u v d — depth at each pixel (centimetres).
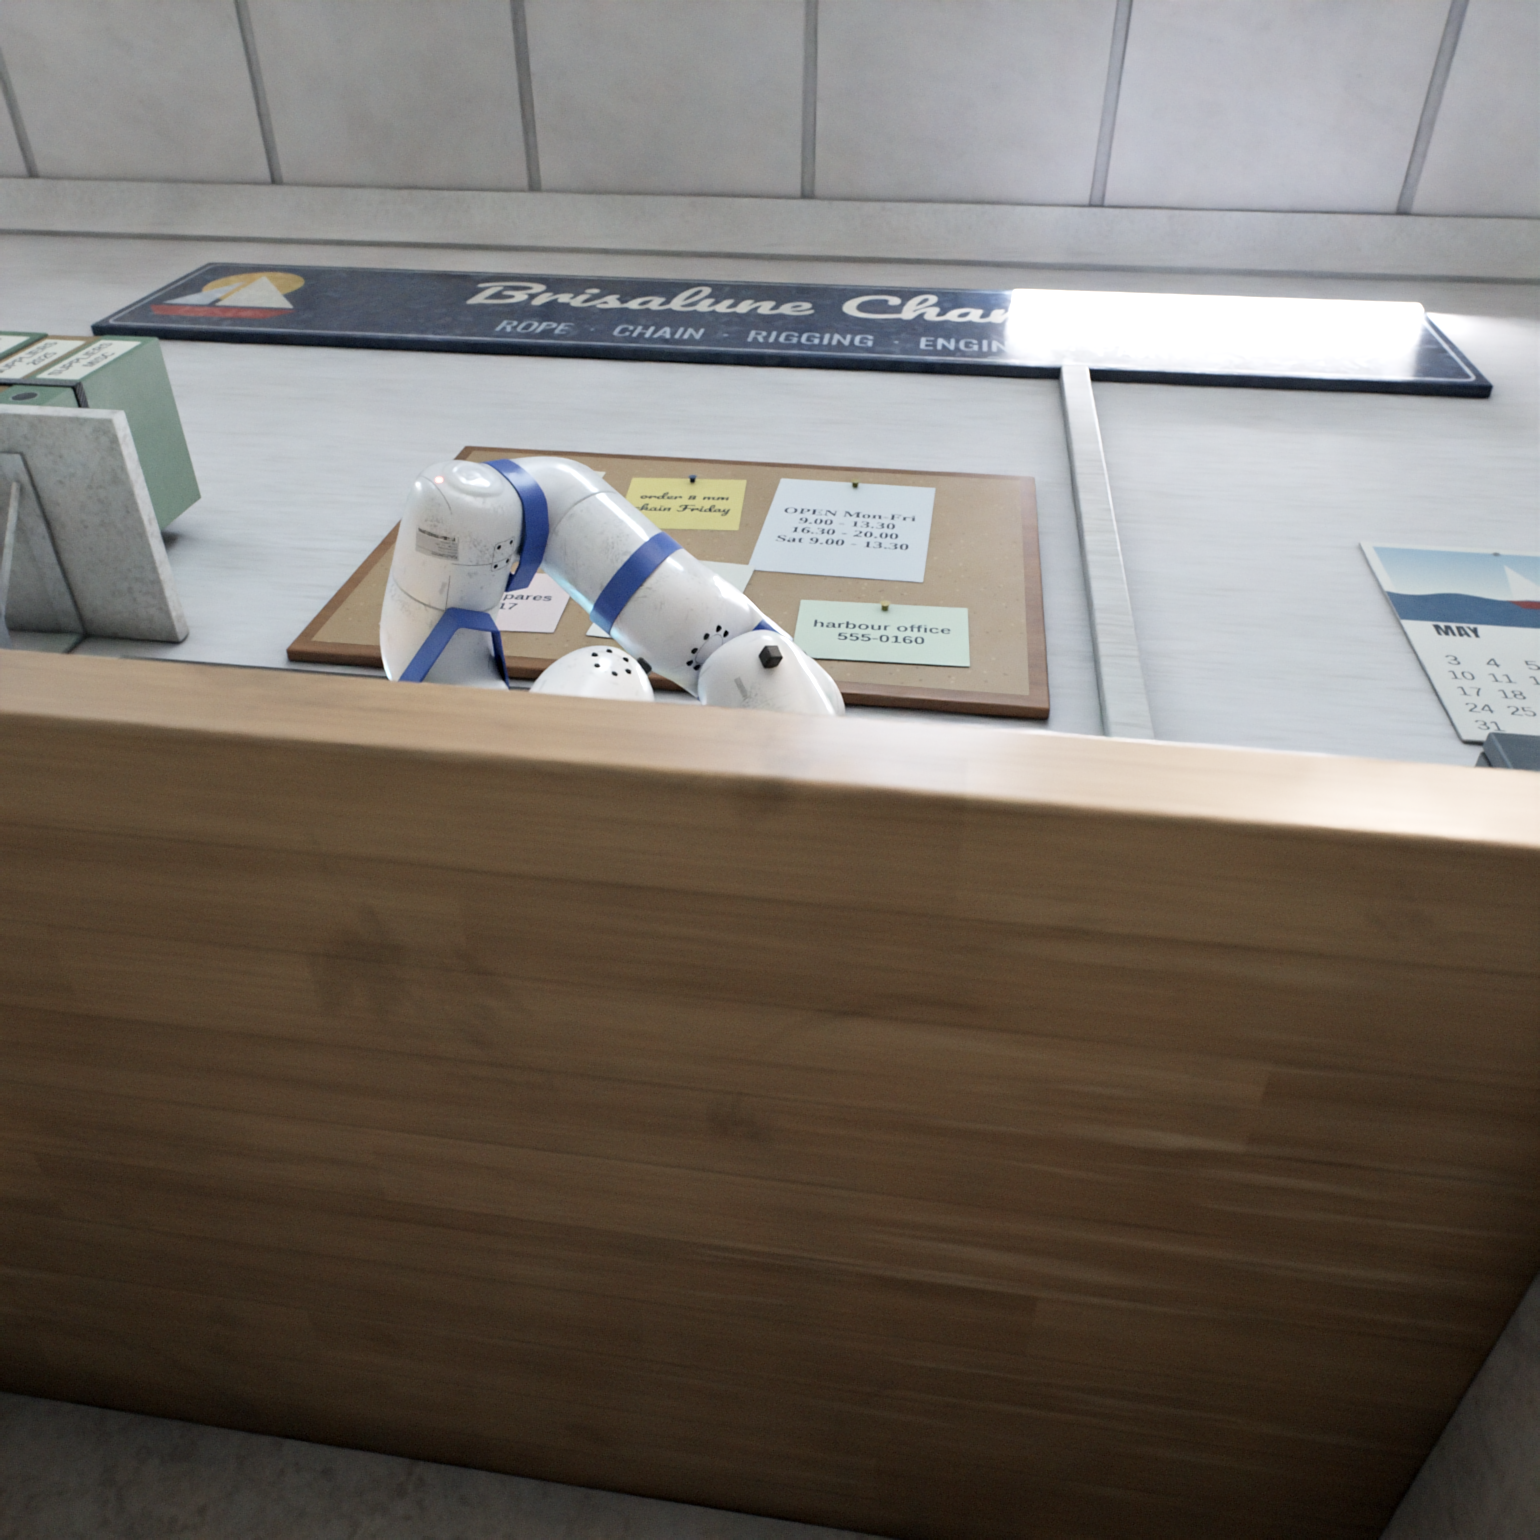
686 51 250.6
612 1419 59.4
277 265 253.7
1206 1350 49.1
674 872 39.4
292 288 240.2
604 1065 45.1
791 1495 60.9
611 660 75.2
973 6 238.8
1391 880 35.4
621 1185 49.0
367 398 197.5
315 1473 64.3
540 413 191.7
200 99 270.3
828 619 136.1
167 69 267.9
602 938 41.5
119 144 278.4
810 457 177.0
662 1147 47.2
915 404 193.5
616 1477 62.7
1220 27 234.6
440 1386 60.2
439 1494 63.4
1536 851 34.2
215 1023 47.2
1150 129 245.8
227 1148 51.7
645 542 86.5
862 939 39.7
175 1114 50.9
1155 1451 53.8
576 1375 57.7
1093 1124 42.9
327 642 133.4
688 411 191.8
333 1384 61.8
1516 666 129.7
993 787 36.5
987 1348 51.4
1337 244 249.2
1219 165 247.5
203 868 42.6
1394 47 232.2
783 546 150.6
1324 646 134.3
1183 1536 57.4
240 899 43.1
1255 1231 44.7
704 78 252.9
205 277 246.9
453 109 263.5
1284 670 130.4
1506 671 128.9
